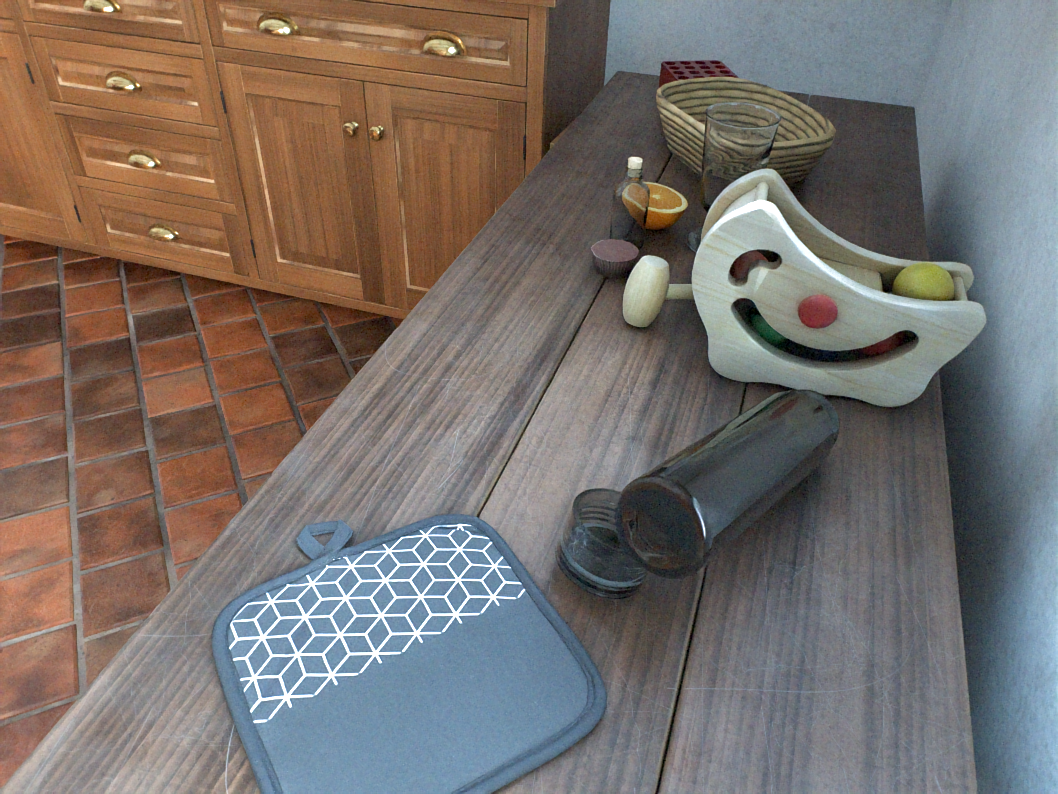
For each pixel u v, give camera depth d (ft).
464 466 2.110
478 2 5.191
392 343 2.539
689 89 3.918
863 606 1.788
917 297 2.192
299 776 1.442
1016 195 3.103
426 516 1.970
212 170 6.665
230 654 1.638
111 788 1.442
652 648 1.692
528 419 2.275
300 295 7.137
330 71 5.803
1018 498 2.377
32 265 8.092
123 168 6.962
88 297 7.649
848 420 2.291
